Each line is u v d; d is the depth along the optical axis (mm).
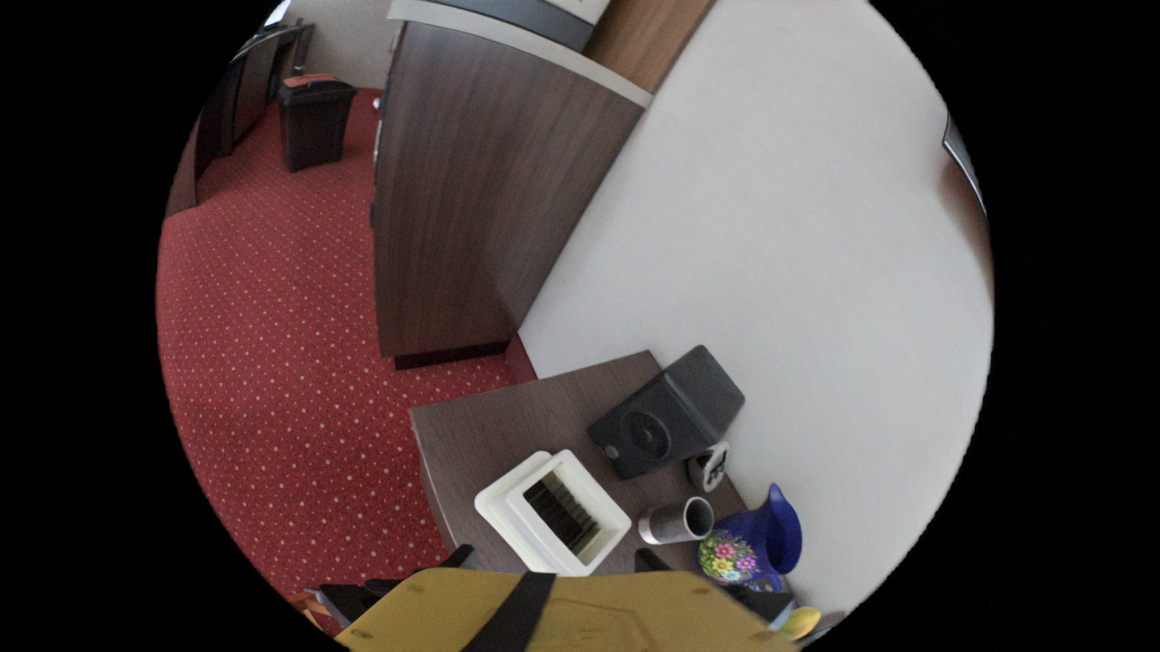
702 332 447
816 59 237
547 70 359
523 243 640
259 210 819
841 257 276
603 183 598
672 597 54
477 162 437
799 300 325
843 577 191
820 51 226
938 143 126
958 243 135
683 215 458
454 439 276
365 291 904
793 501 312
